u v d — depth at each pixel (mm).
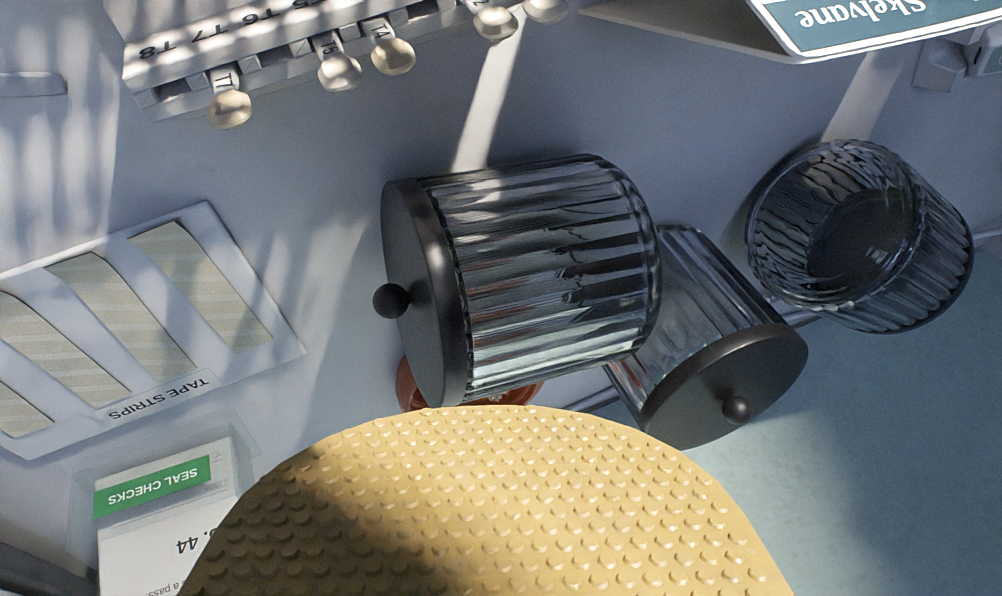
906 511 430
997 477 438
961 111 407
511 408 148
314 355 342
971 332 517
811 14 160
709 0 235
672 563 100
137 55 192
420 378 277
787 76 326
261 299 296
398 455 131
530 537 107
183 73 189
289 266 293
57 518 359
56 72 203
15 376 275
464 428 140
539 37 258
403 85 251
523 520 111
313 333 330
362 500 116
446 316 219
